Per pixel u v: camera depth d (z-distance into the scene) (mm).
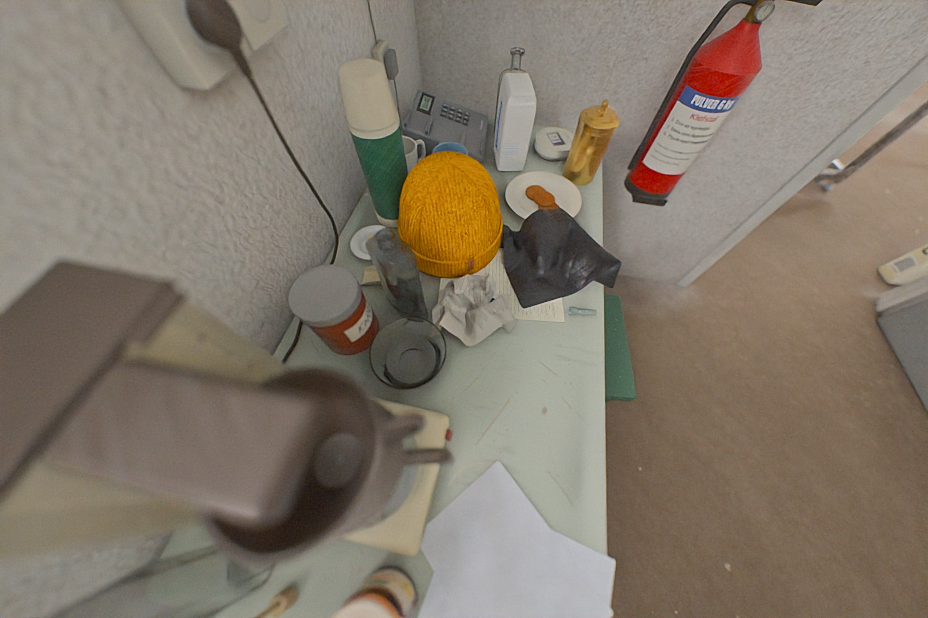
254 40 340
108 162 268
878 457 1118
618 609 908
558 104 926
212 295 391
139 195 295
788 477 1083
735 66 657
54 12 224
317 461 269
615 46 784
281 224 485
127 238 292
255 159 415
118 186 278
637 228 1256
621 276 1508
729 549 981
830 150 867
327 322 403
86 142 253
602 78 848
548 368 499
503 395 477
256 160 417
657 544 985
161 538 385
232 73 362
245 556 170
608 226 1278
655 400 1211
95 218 267
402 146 527
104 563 326
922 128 2171
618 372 788
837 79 749
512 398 474
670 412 1189
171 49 276
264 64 401
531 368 499
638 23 739
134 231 297
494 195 515
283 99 442
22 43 212
